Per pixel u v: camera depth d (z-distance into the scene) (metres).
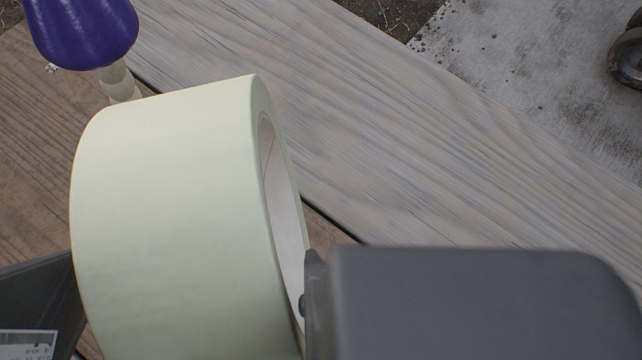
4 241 0.315
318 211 0.339
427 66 0.390
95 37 0.208
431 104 0.374
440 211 0.337
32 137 0.348
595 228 0.336
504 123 0.370
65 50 0.209
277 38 0.395
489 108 0.375
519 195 0.344
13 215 0.322
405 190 0.342
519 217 0.337
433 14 1.485
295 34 0.398
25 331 0.110
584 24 1.492
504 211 0.339
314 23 0.404
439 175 0.349
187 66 0.380
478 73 1.394
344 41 0.397
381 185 0.343
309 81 0.379
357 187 0.342
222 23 0.400
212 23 0.399
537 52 1.437
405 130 0.363
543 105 1.357
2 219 0.321
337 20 0.406
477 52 1.427
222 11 0.405
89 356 0.288
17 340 0.108
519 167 0.354
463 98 0.378
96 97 0.364
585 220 0.338
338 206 0.335
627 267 0.325
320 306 0.086
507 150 0.360
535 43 1.451
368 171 0.347
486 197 0.343
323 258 0.319
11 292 0.105
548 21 1.491
